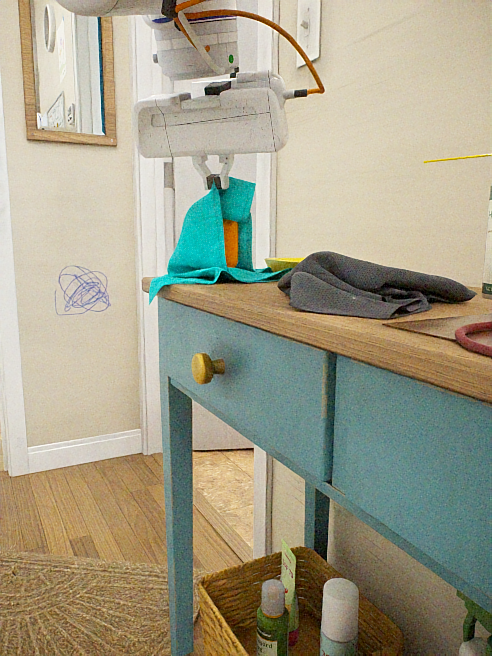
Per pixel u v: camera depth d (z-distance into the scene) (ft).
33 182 5.798
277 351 1.562
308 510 3.139
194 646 2.890
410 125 2.474
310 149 3.182
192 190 6.263
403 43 2.473
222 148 2.209
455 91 2.240
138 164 6.154
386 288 1.542
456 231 2.291
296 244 3.394
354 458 1.280
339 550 3.237
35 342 6.071
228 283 2.242
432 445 1.056
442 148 2.323
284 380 1.539
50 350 6.161
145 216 6.264
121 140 6.156
